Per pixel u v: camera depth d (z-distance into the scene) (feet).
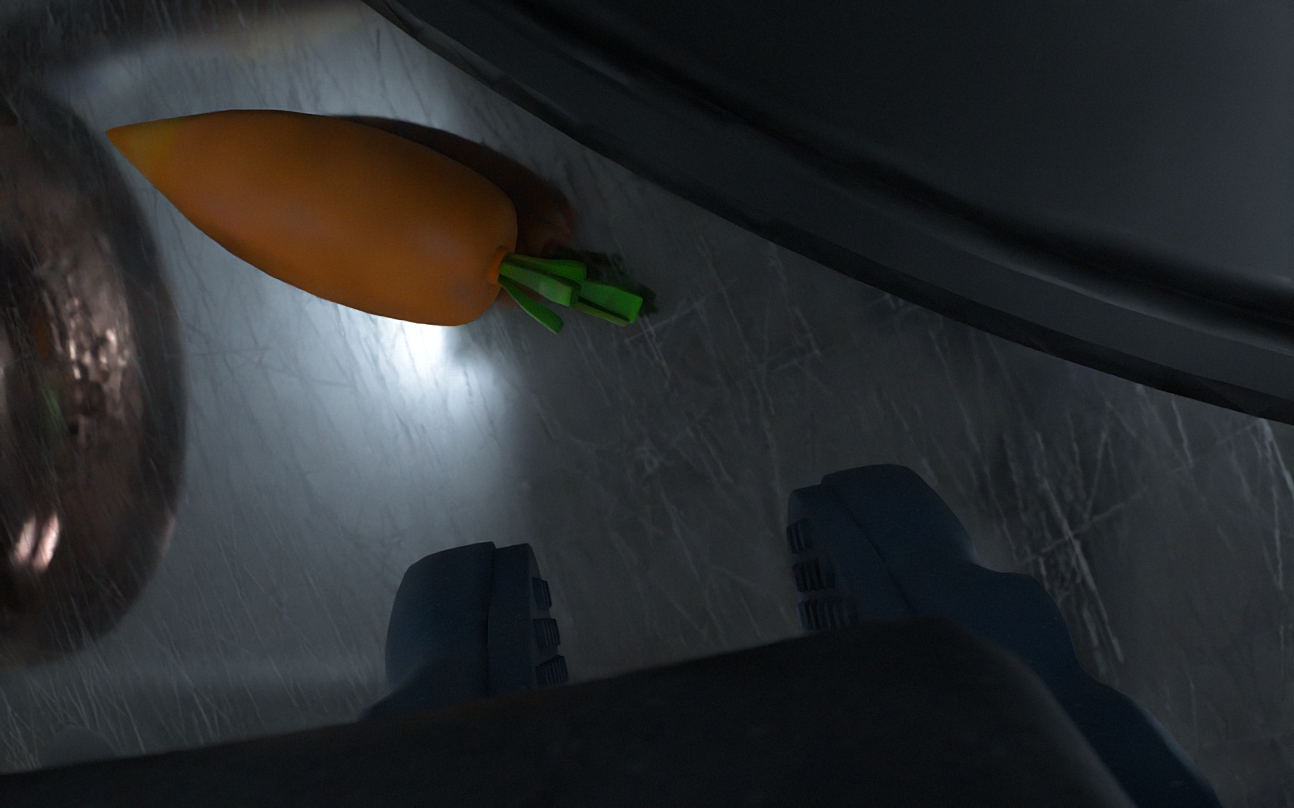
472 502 1.058
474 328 1.028
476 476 1.052
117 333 1.137
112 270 1.126
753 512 0.988
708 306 0.968
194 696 1.192
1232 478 0.873
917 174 0.317
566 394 1.015
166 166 0.943
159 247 1.105
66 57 1.101
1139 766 0.220
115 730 1.236
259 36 1.036
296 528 1.116
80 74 1.099
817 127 0.322
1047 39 0.301
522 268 0.932
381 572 1.098
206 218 0.938
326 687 1.140
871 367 0.940
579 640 1.053
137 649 1.203
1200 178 0.296
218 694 1.181
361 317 1.056
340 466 1.090
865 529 0.350
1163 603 0.905
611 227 0.978
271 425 1.103
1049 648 0.272
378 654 1.115
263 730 1.173
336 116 1.029
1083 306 0.278
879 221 0.288
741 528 0.993
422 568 0.378
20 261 1.160
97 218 1.121
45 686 1.256
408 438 1.065
